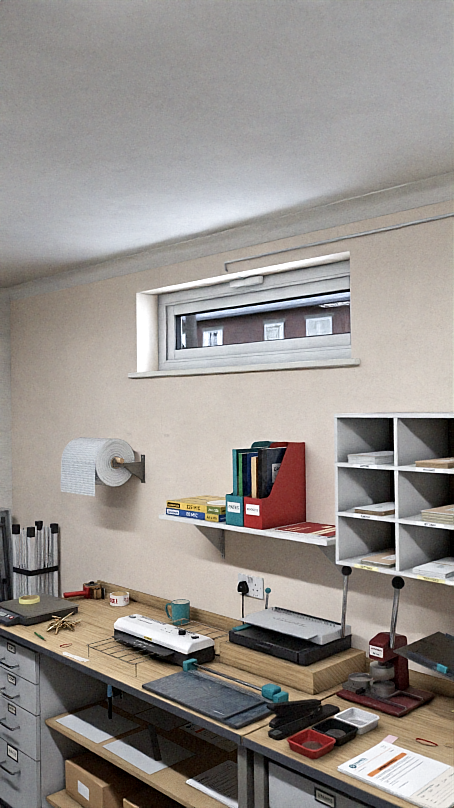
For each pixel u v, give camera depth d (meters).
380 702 2.312
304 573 2.872
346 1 1.337
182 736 2.910
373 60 1.569
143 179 2.374
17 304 4.520
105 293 3.840
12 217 2.828
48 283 4.209
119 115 1.848
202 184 2.437
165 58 1.547
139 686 2.517
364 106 1.813
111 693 3.075
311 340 3.029
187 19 1.392
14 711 3.204
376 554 2.462
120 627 2.957
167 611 3.255
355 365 2.692
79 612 3.430
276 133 1.986
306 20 1.402
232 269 3.155
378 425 2.537
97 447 3.483
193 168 2.271
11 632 3.141
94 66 1.580
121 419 3.743
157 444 3.532
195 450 3.333
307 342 3.045
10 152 2.106
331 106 1.810
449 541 2.415
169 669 2.675
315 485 2.830
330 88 1.706
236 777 2.572
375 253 2.627
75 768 3.043
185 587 3.388
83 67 1.584
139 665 2.721
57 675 3.141
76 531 4.051
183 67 1.590
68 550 4.111
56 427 4.197
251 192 2.537
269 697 2.331
